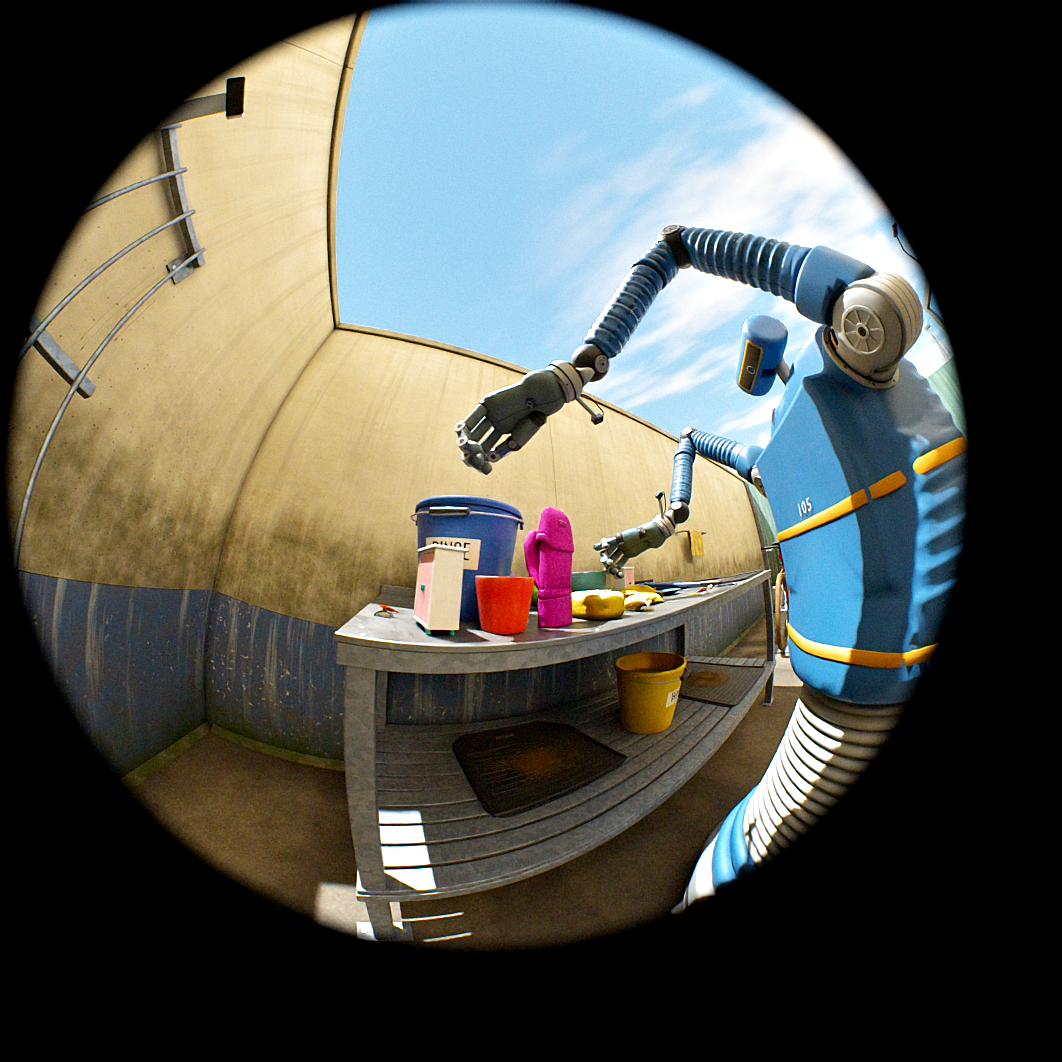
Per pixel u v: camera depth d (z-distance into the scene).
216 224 0.197
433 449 1.113
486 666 0.256
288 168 0.259
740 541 2.013
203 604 0.452
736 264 0.198
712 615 1.338
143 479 0.250
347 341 1.207
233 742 0.264
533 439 1.355
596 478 1.411
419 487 1.015
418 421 1.147
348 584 0.758
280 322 0.701
